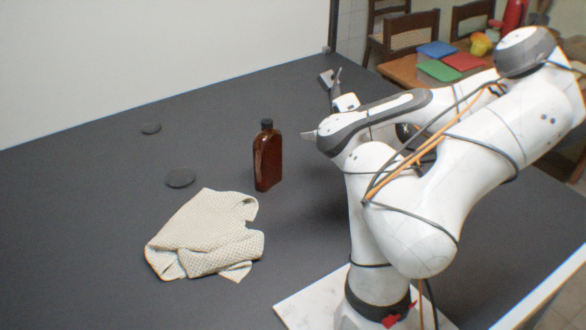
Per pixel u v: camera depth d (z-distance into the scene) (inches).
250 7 64.28
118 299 37.18
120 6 53.60
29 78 51.72
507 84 27.78
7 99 51.43
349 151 35.84
